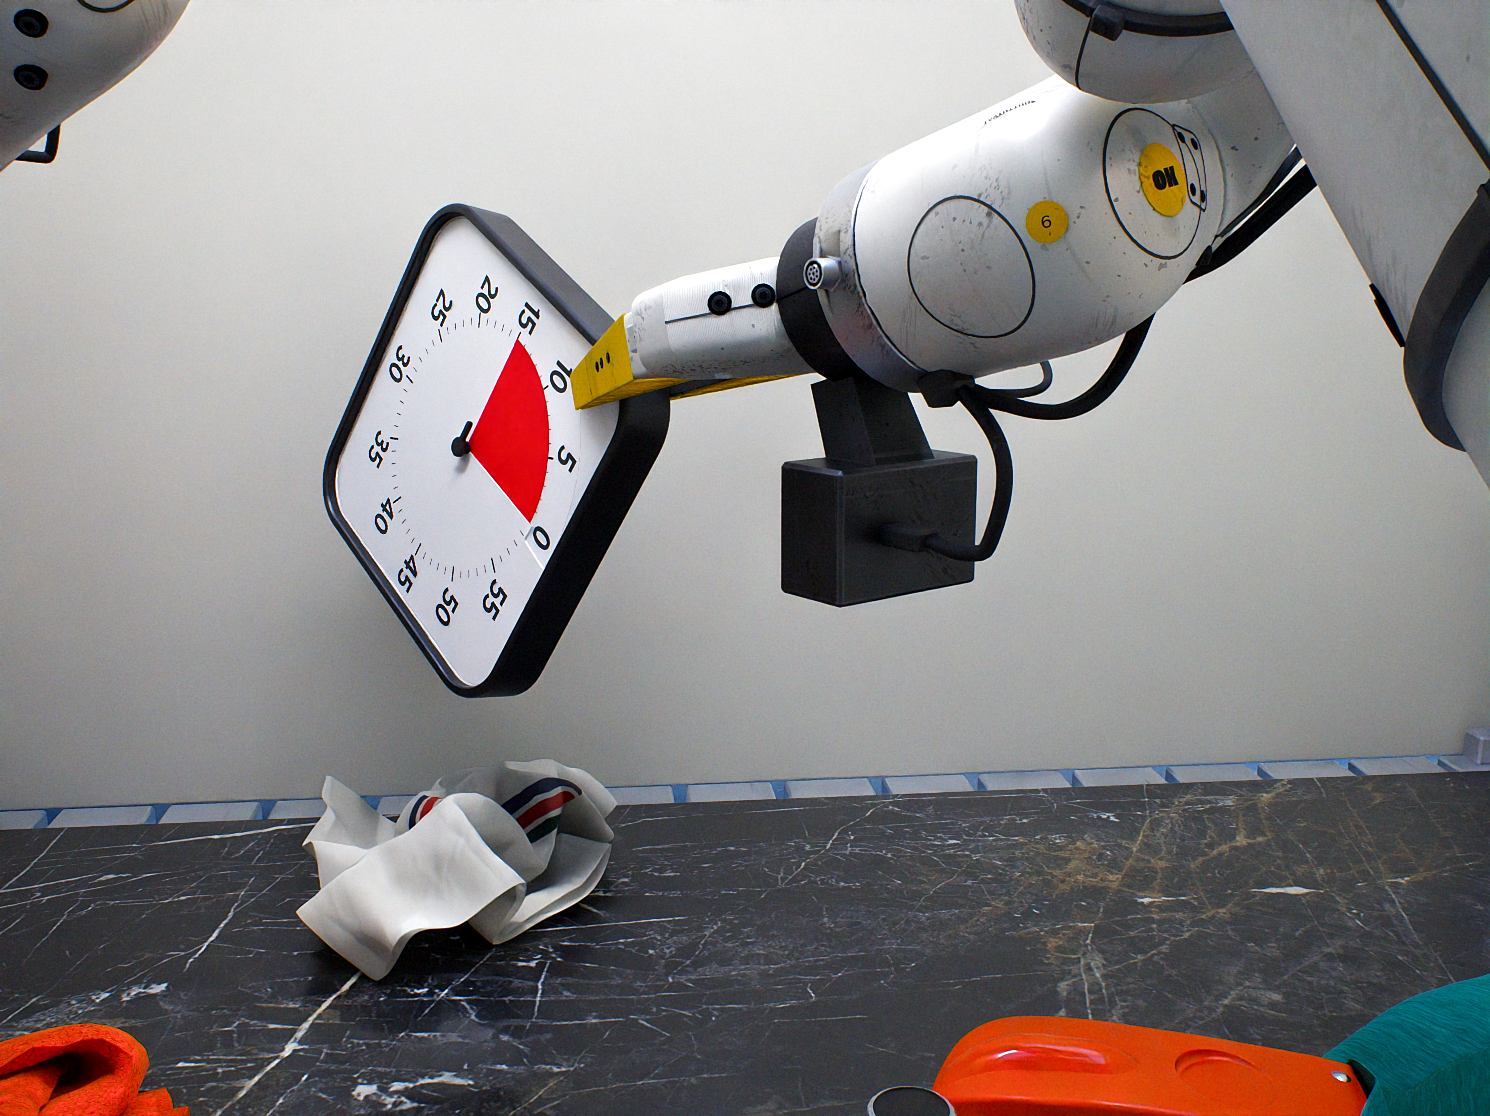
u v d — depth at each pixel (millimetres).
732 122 788
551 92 775
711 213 797
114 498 795
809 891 722
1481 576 893
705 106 785
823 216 462
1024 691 876
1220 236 447
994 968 646
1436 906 707
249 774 835
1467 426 126
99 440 787
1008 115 401
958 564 512
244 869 746
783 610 849
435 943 668
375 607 823
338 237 779
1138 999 620
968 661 868
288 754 835
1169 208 399
